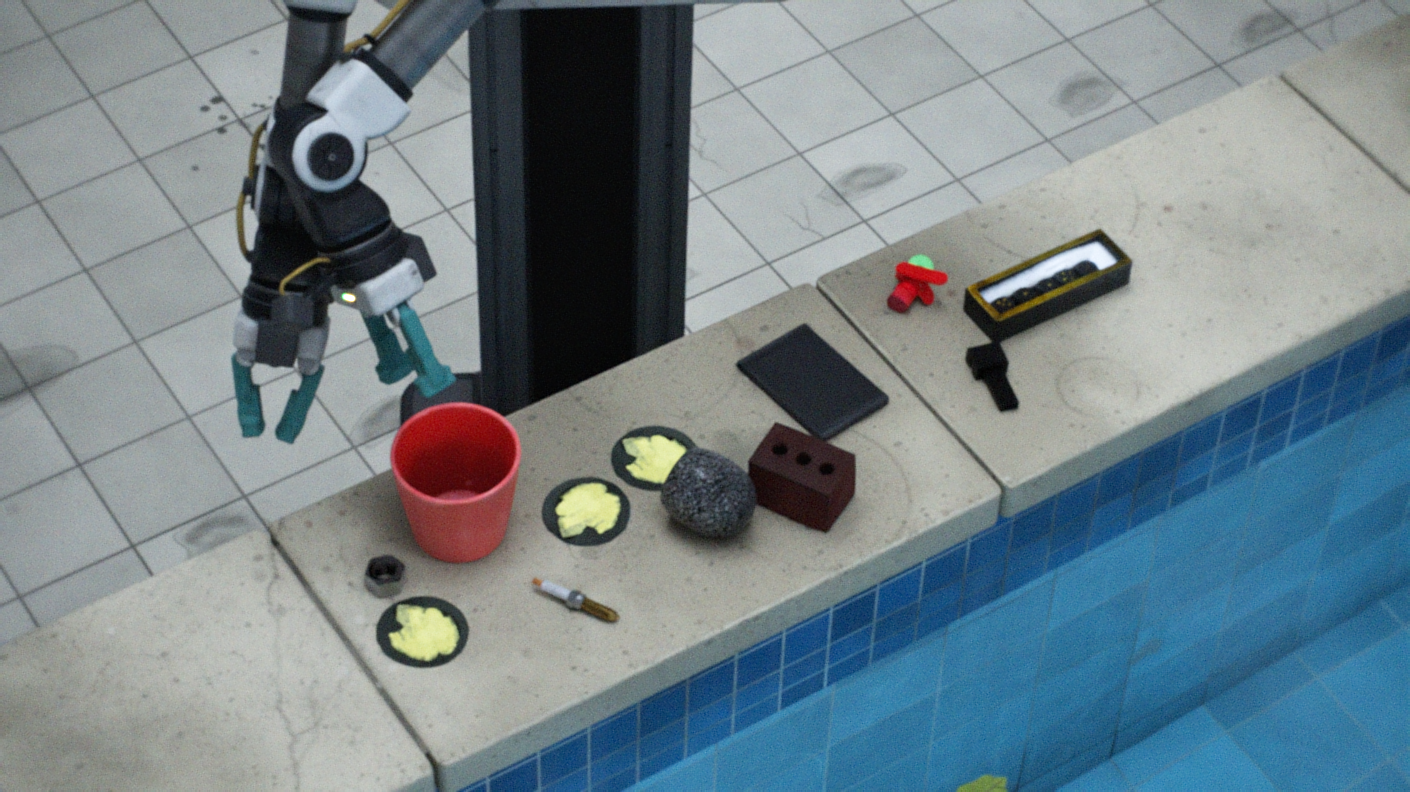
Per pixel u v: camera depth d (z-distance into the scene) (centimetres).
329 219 235.6
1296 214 288.6
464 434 259.2
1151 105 425.0
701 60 429.3
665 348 275.4
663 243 325.6
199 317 394.6
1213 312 279.7
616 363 337.8
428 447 259.0
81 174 412.1
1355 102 299.3
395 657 251.7
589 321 332.8
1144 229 286.7
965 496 264.4
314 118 233.7
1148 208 288.6
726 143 418.0
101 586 364.8
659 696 259.9
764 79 426.9
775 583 257.7
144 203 408.5
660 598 256.4
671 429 268.9
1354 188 291.2
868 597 268.3
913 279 277.8
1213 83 428.4
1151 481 283.1
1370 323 283.0
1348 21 438.2
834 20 435.5
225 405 384.6
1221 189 290.6
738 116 421.7
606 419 269.6
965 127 421.1
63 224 405.7
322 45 238.4
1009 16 437.0
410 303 239.5
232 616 254.3
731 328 277.2
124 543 369.3
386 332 245.6
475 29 302.0
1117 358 275.6
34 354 389.8
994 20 436.3
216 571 257.5
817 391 270.8
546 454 266.8
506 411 342.5
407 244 240.2
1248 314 279.6
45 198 408.9
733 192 411.7
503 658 251.9
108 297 396.8
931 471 266.3
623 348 336.1
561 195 319.0
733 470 257.8
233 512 372.9
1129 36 434.7
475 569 258.1
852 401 270.1
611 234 323.5
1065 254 280.4
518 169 316.0
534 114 310.6
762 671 266.5
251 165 246.8
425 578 257.4
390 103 235.4
